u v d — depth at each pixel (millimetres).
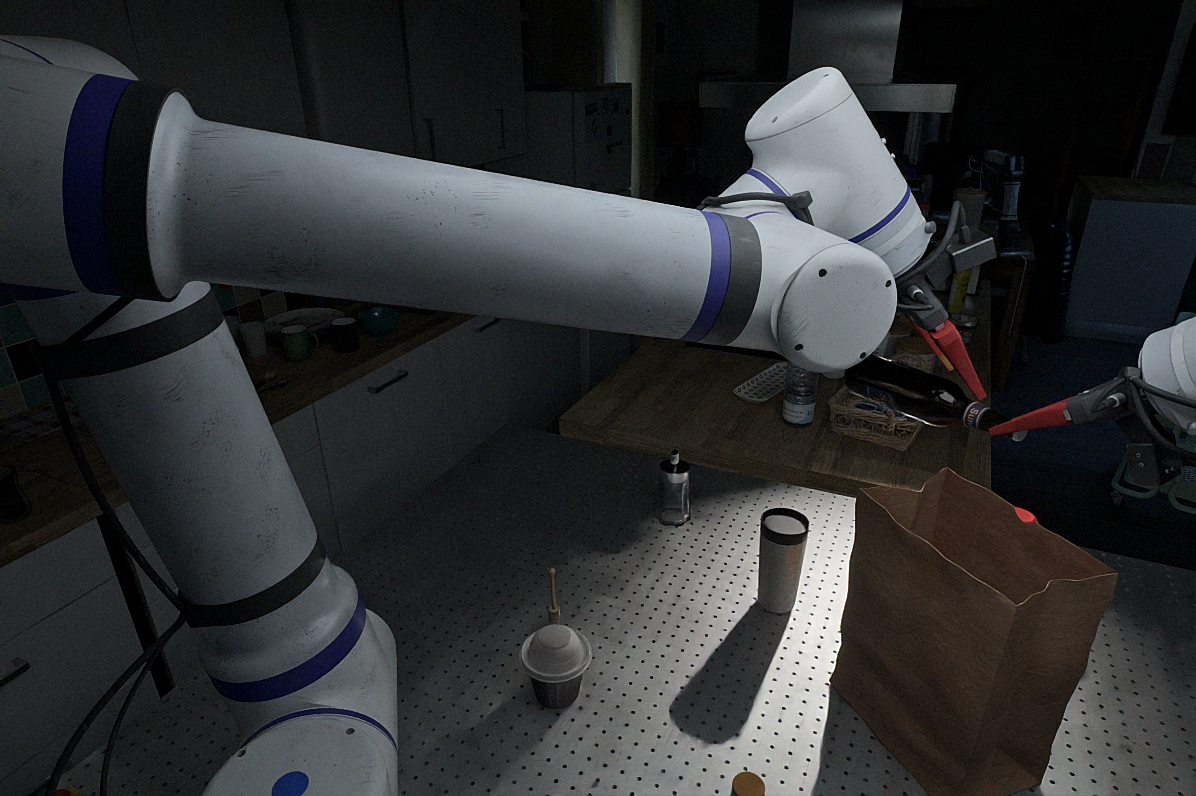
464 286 483
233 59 2027
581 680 1173
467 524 1560
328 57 2281
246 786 639
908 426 1729
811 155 662
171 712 1124
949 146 8070
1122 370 708
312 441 2198
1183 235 4522
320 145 460
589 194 513
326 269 458
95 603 1679
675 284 515
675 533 1524
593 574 1408
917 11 8043
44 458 1787
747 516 1576
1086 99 7715
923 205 2982
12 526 1531
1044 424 766
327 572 749
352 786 638
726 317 538
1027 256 3920
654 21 4738
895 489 1023
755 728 1087
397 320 2534
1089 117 7763
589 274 497
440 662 1210
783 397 2054
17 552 1492
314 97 2285
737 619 1294
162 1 1828
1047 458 3522
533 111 3426
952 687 900
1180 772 1014
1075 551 896
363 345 2449
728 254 525
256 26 2073
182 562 654
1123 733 1073
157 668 1915
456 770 1029
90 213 398
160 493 618
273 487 675
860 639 1067
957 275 2611
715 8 5563
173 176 416
